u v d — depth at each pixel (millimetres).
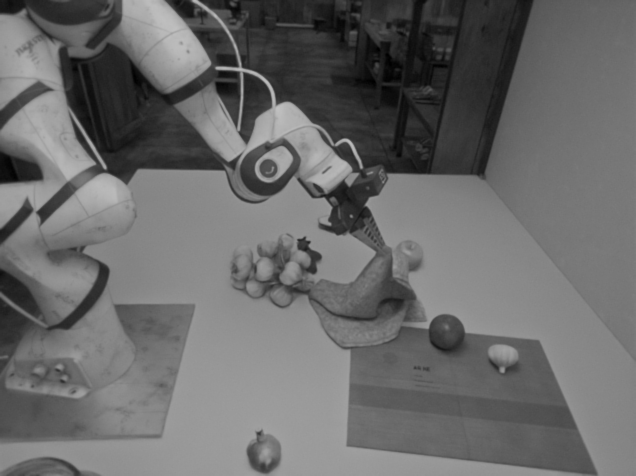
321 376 861
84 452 712
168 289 1051
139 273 1096
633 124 946
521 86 1401
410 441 752
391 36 4944
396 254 855
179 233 1253
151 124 4469
